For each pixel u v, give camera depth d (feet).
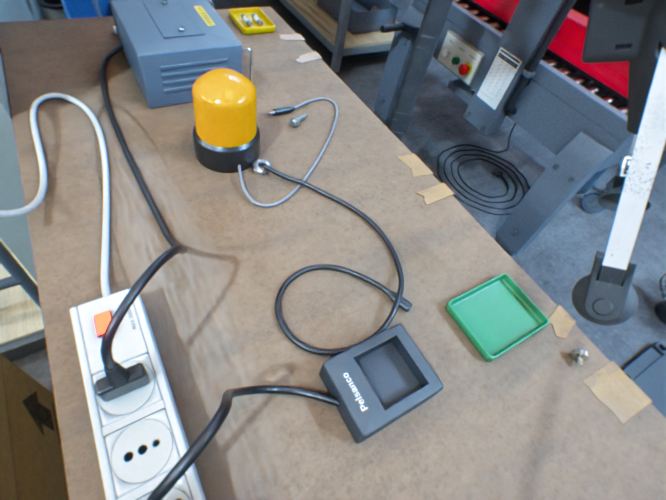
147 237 1.454
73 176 1.583
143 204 1.548
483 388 1.285
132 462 0.909
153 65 1.778
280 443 1.092
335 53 6.831
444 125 6.743
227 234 1.520
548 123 3.776
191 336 1.245
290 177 1.730
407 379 1.218
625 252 0.828
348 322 1.362
